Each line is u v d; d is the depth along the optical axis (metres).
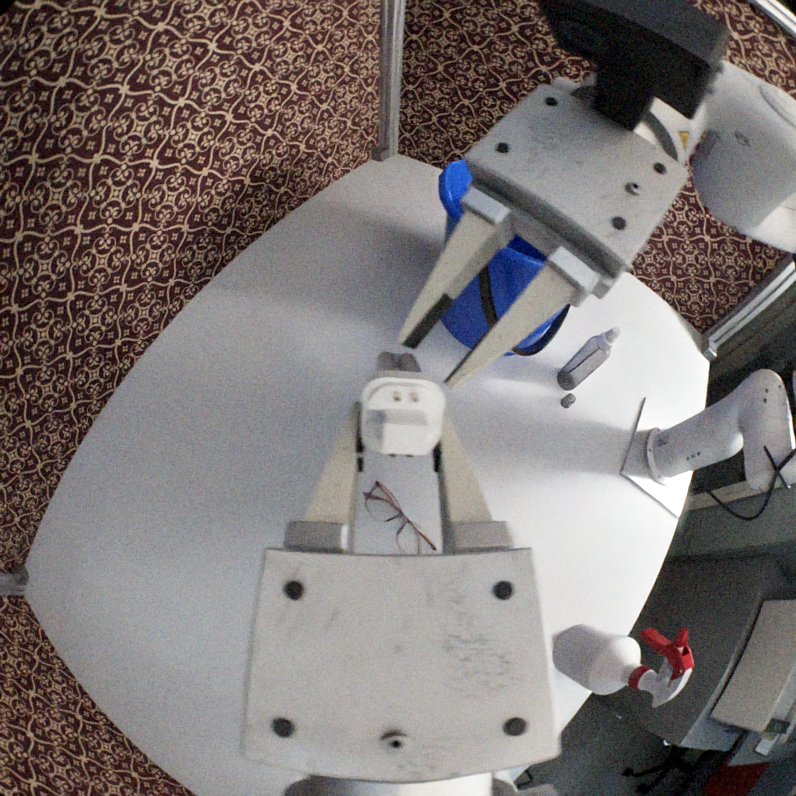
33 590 0.369
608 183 0.107
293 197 0.713
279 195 0.671
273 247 0.696
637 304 0.691
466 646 0.078
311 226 0.722
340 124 0.647
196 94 0.321
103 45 0.115
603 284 0.131
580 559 0.489
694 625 0.641
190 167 0.429
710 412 0.396
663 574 0.979
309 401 0.570
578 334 0.644
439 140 0.747
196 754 0.306
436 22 0.416
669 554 0.958
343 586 0.091
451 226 0.430
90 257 0.361
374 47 0.500
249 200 0.607
